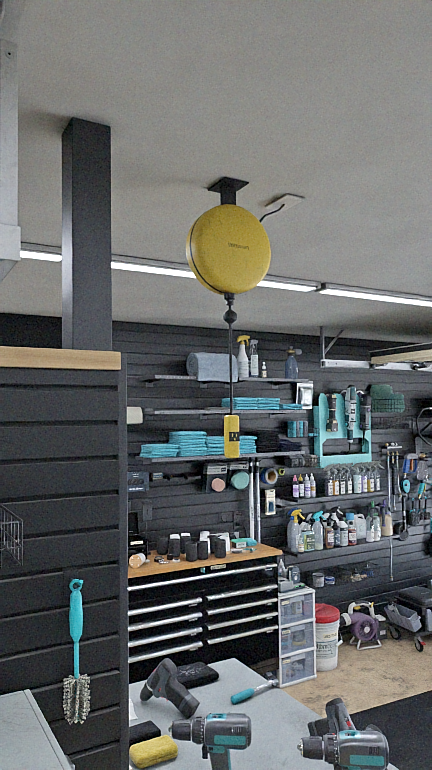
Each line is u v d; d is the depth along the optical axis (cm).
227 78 113.6
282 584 403.6
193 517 412.6
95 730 122.0
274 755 164.6
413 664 427.6
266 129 133.9
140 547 362.1
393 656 442.3
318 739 130.6
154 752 161.0
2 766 84.2
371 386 499.0
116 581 125.7
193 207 182.9
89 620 122.4
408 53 106.5
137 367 396.8
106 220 129.9
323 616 418.2
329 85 116.5
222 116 127.9
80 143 127.7
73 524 121.7
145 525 385.8
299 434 449.8
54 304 333.4
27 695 105.9
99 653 123.1
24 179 159.9
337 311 367.7
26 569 116.6
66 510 121.1
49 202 177.1
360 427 481.4
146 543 366.0
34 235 208.5
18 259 94.6
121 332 392.2
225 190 164.8
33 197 172.9
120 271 260.9
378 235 213.8
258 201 178.5
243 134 136.2
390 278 281.1
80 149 127.6
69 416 122.3
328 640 418.6
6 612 114.4
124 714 125.2
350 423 470.3
